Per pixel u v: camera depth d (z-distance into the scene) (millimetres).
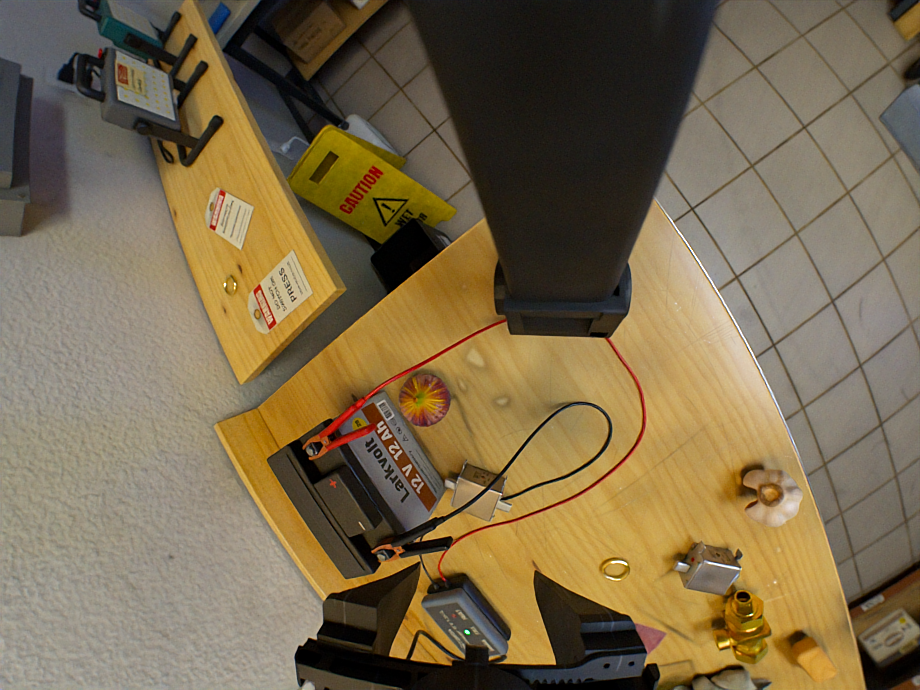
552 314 150
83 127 392
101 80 306
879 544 738
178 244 496
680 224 983
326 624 120
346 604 121
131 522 245
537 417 317
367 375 378
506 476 319
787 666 227
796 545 231
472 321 330
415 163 1278
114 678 146
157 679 172
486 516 312
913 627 503
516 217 88
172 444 333
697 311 258
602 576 307
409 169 1289
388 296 359
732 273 938
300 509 266
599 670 96
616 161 62
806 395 867
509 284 139
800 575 228
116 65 307
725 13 807
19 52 293
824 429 844
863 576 759
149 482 285
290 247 401
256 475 391
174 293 446
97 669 141
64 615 148
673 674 281
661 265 266
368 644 112
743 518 252
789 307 874
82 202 354
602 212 79
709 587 241
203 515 316
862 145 700
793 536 232
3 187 209
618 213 78
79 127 384
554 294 138
